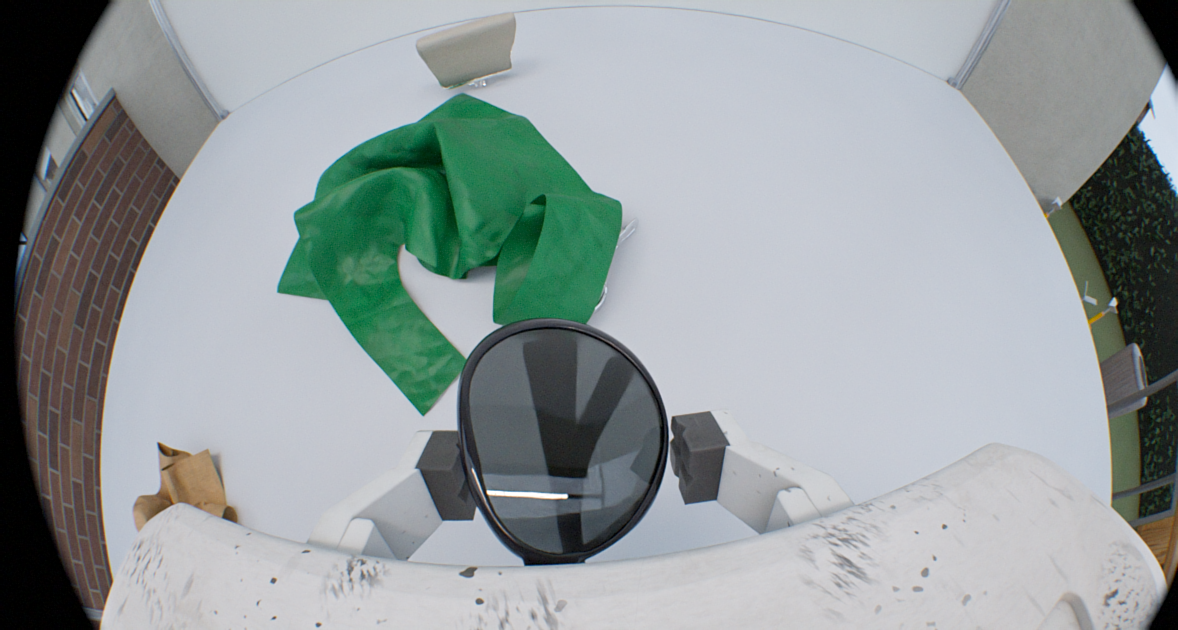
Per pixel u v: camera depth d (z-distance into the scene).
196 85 0.337
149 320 0.259
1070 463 0.203
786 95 0.393
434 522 0.074
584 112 0.361
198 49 0.265
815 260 0.292
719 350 0.260
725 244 0.295
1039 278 0.305
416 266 0.285
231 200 0.338
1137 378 0.403
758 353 0.260
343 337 0.259
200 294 0.276
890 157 0.359
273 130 0.400
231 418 0.223
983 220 0.334
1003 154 0.421
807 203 0.317
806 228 0.305
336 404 0.237
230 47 0.325
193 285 0.281
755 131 0.356
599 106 0.366
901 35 0.455
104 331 0.390
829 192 0.325
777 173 0.331
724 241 0.296
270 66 0.431
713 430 0.083
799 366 0.256
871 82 0.441
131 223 0.505
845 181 0.334
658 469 0.086
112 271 0.425
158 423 0.205
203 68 0.320
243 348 0.251
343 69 0.459
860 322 0.271
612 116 0.358
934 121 0.418
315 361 0.250
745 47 0.445
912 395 0.246
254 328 0.260
